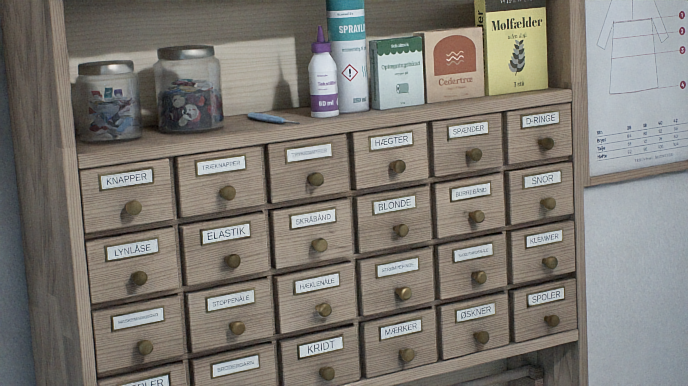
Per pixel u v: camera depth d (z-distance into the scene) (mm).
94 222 1738
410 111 1956
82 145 1795
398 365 1999
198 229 1812
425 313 2012
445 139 1993
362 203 1935
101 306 1769
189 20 1966
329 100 1931
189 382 1845
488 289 2066
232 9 1998
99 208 1739
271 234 1877
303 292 1903
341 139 1905
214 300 1835
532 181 2080
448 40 2027
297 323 1905
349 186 1934
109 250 1751
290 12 2046
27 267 1883
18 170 1858
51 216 1772
